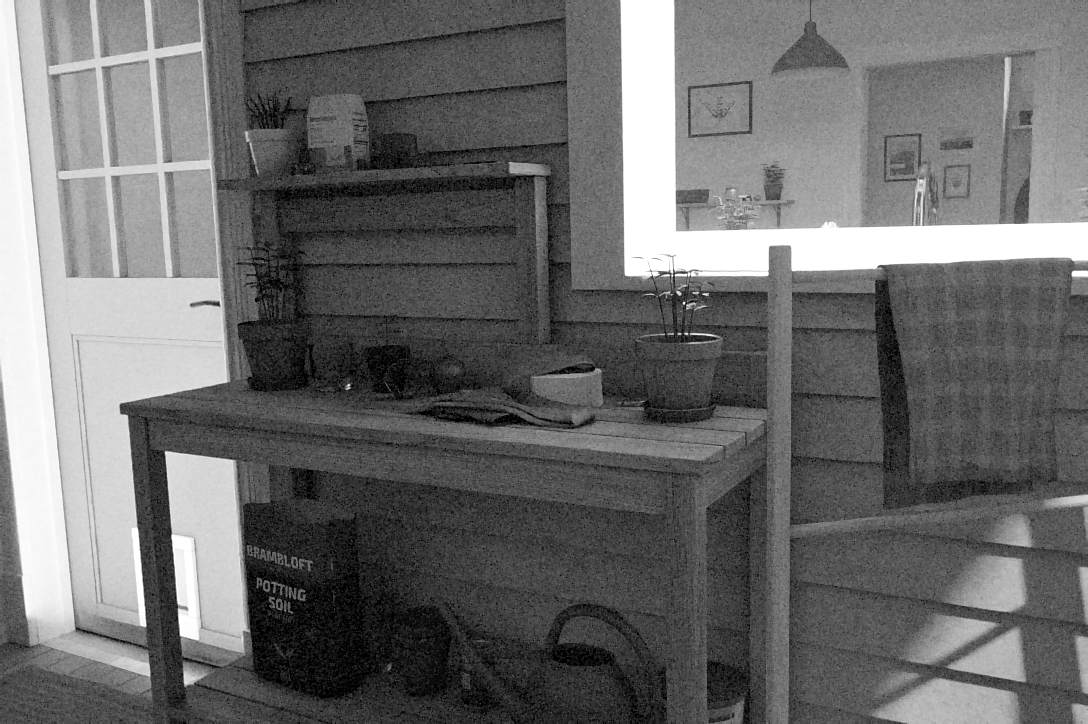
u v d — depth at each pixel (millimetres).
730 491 1746
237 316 2272
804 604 1712
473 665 1737
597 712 1593
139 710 2437
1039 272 1257
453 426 1552
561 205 1843
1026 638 1543
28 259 2773
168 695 1911
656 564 1846
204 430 1766
